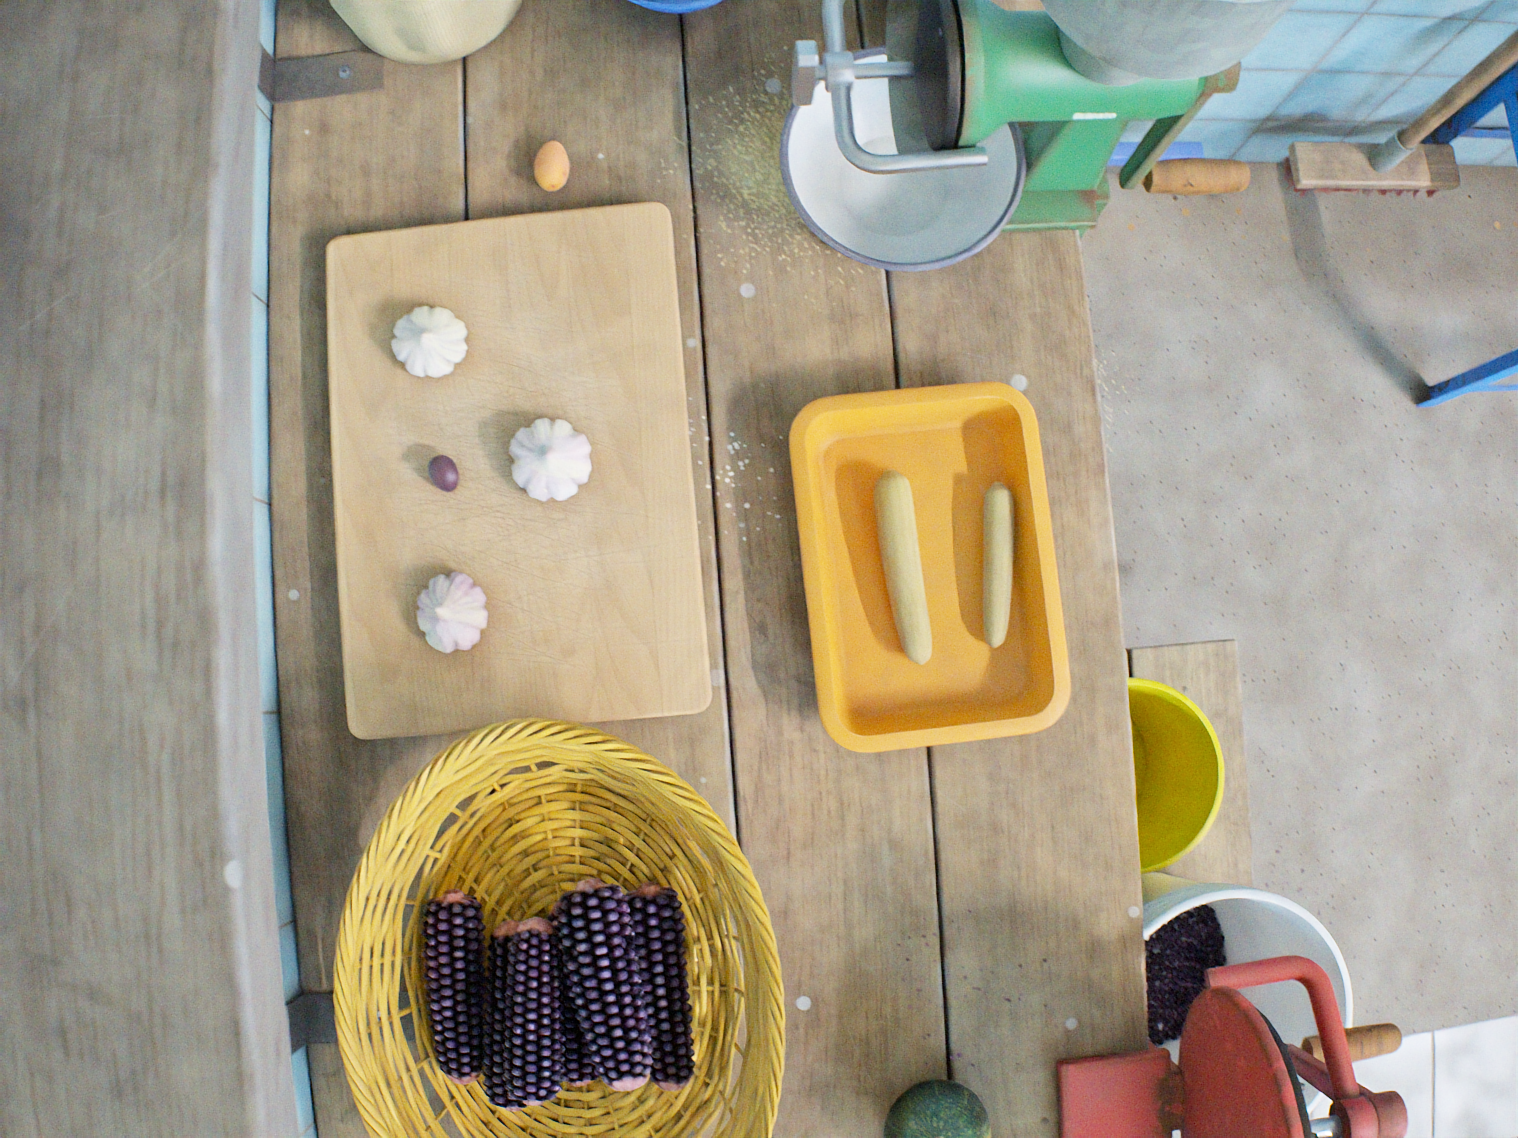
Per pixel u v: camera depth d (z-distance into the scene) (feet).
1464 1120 5.225
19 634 0.824
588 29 2.922
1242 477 5.491
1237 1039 2.343
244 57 0.903
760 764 2.769
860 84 2.799
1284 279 5.576
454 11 2.677
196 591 0.827
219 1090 0.797
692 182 3.022
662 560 2.735
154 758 0.817
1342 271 5.583
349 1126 2.687
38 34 0.865
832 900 2.743
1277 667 5.415
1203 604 5.438
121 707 0.820
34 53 0.864
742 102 2.906
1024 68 2.187
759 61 2.916
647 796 2.648
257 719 0.879
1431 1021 5.269
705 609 2.798
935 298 2.865
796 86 2.276
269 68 2.860
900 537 2.721
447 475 2.689
